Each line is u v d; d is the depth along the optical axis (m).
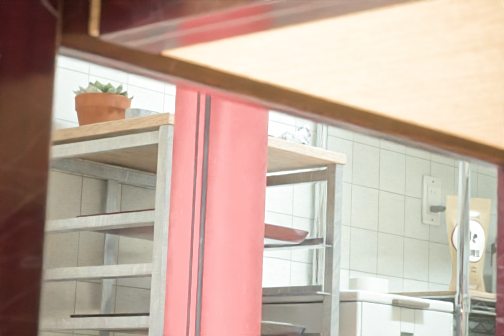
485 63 0.555
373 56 0.551
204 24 0.483
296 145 2.652
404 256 3.525
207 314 1.962
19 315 0.475
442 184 3.663
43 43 0.492
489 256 3.785
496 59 0.548
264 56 0.558
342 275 3.351
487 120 0.658
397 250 3.507
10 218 0.476
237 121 2.010
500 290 0.825
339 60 0.559
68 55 0.535
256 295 2.001
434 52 0.541
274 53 0.553
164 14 0.485
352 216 3.396
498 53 0.539
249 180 2.008
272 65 0.572
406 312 2.826
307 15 0.467
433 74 0.576
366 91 0.610
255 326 1.995
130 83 2.926
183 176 2.012
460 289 2.978
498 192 0.836
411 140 0.673
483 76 0.576
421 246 3.578
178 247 1.998
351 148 3.415
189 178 2.004
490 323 3.721
